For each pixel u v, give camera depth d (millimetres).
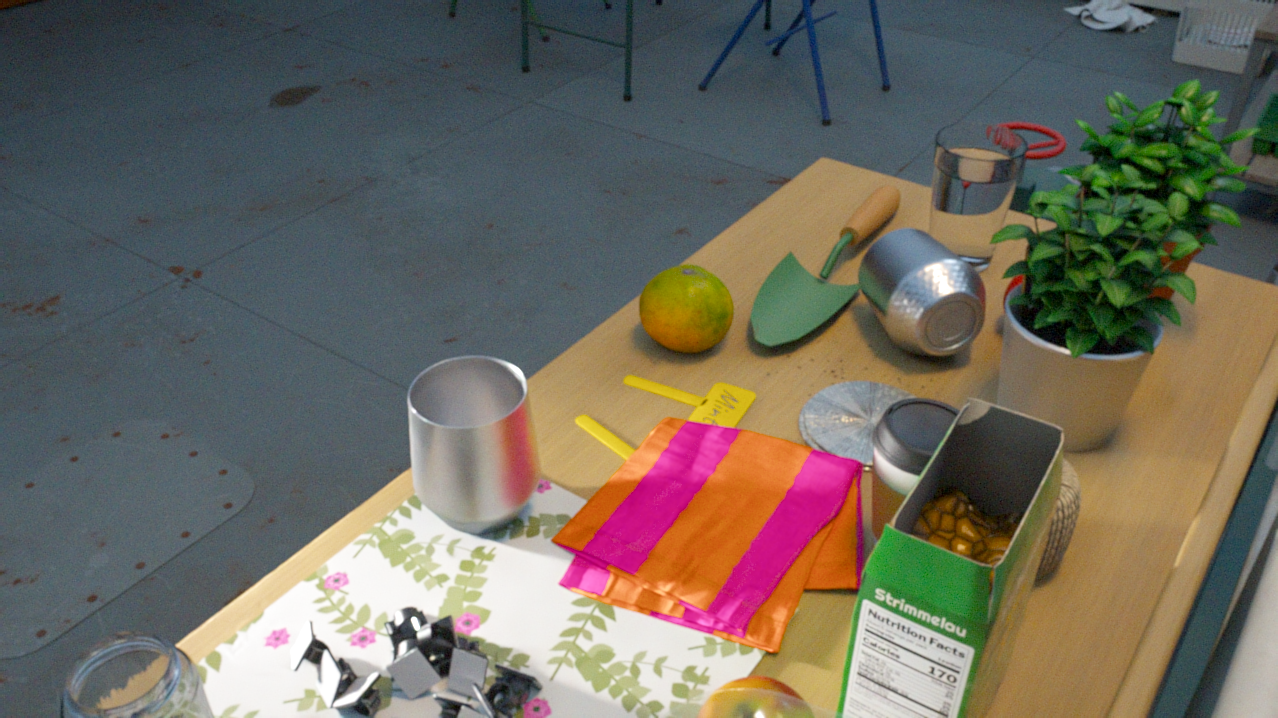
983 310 885
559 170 3090
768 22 3987
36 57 3822
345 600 711
